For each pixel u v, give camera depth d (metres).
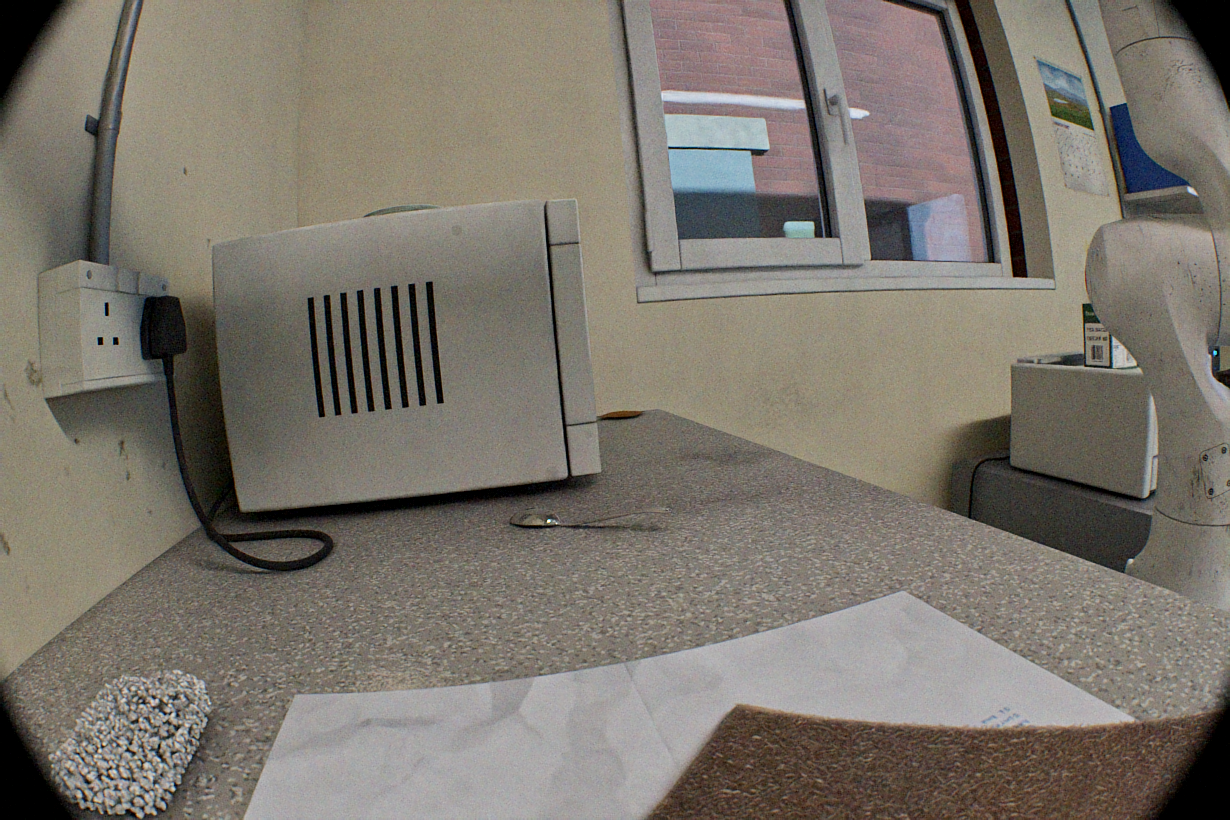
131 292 0.347
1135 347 0.357
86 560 0.301
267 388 0.504
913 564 0.316
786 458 0.626
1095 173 1.381
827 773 0.156
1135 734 0.118
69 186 0.291
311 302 0.506
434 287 0.530
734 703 0.213
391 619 0.311
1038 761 0.129
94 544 0.316
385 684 0.241
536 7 1.017
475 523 0.493
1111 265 0.349
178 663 0.238
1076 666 0.176
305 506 0.521
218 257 0.481
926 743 0.157
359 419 0.525
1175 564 0.322
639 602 0.320
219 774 0.159
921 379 1.261
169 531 0.444
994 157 1.445
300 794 0.157
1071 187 1.352
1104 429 0.855
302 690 0.230
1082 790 0.107
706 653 0.256
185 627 0.282
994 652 0.206
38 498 0.254
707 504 0.493
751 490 0.520
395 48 0.969
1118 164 1.418
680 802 0.153
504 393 0.552
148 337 0.363
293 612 0.317
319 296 0.508
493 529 0.474
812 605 0.289
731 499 0.499
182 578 0.362
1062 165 1.339
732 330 1.154
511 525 0.482
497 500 0.564
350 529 0.491
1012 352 1.325
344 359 0.518
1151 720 0.120
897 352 1.240
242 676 0.236
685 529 0.436
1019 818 0.109
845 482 0.507
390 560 0.410
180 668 0.234
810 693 0.211
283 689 0.229
